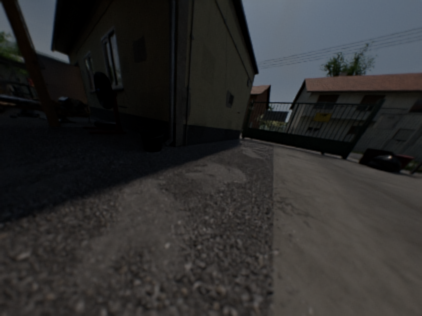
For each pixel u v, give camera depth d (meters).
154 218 0.461
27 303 0.229
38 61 1.378
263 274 0.341
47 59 3.869
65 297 0.242
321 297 0.305
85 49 3.127
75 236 0.356
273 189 0.859
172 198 0.595
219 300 0.274
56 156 0.846
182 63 1.323
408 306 0.315
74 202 0.479
